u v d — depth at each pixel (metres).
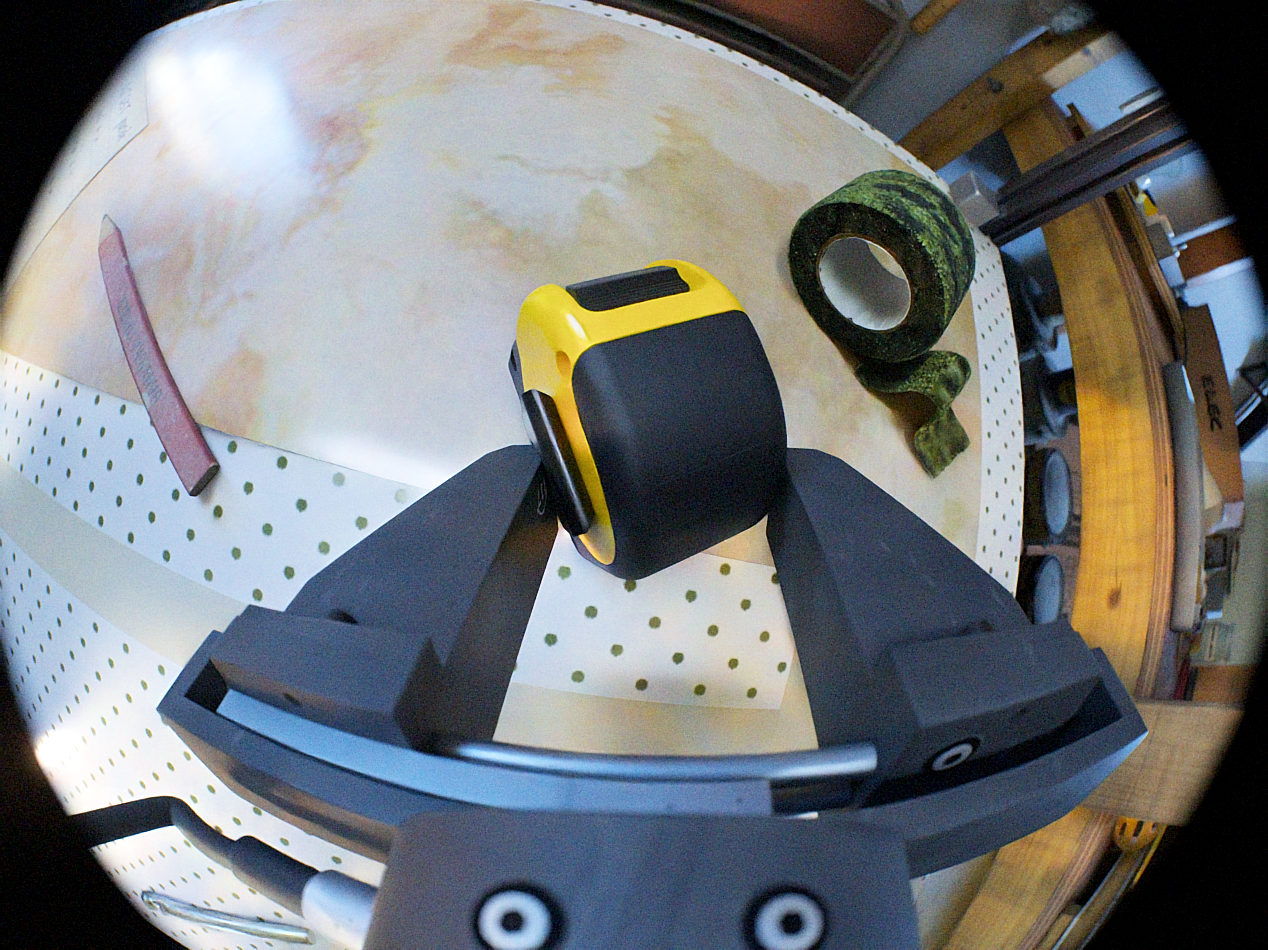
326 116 0.138
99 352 0.099
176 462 0.108
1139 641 0.202
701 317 0.093
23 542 0.073
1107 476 0.274
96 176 0.088
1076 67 0.211
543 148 0.166
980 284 0.252
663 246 0.175
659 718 0.157
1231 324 0.372
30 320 0.075
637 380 0.086
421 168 0.150
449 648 0.061
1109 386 0.278
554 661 0.149
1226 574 0.990
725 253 0.184
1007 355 0.251
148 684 0.099
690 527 0.097
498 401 0.151
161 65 0.095
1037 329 0.684
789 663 0.174
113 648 0.094
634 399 0.086
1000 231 0.260
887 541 0.081
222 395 0.122
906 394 0.206
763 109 0.207
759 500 0.104
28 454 0.078
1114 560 0.251
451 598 0.070
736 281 0.183
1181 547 0.193
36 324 0.078
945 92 0.455
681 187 0.182
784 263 0.192
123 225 0.102
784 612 0.175
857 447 0.192
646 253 0.173
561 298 0.092
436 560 0.079
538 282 0.159
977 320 0.243
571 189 0.167
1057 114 0.287
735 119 0.199
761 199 0.194
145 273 0.109
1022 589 0.607
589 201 0.169
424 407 0.144
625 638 0.157
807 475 0.104
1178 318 0.249
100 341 0.100
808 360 0.189
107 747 0.080
